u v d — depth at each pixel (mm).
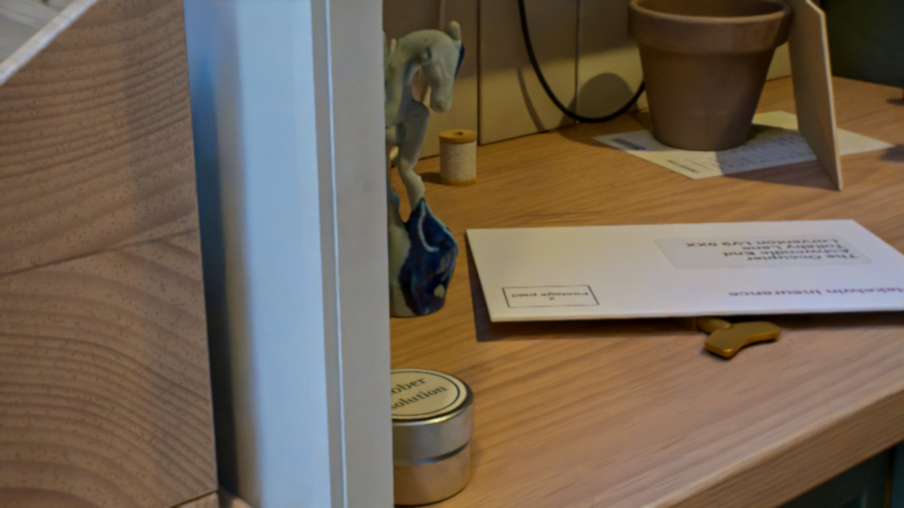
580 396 578
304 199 359
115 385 365
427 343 633
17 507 355
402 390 502
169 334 372
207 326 416
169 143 357
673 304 642
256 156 371
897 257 717
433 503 493
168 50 350
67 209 343
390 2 888
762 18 904
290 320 376
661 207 833
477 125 971
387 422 393
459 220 811
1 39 408
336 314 372
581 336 640
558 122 1019
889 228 791
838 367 604
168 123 356
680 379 593
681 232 772
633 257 722
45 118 333
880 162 927
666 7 996
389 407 392
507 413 562
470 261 741
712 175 897
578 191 866
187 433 385
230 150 381
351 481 389
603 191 866
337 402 380
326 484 386
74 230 346
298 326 374
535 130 1005
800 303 642
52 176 338
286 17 345
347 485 389
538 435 543
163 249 364
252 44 360
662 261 714
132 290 361
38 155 334
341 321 372
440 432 482
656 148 964
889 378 593
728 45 903
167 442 381
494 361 613
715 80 923
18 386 347
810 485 559
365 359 381
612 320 659
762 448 532
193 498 392
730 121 943
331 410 379
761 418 557
